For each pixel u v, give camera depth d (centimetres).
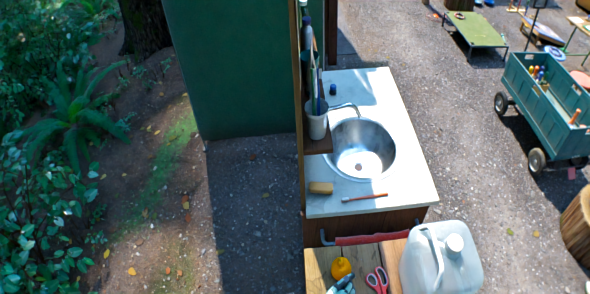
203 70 212.1
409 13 388.1
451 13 346.8
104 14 468.3
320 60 208.8
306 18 114.6
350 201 113.3
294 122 243.9
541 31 320.7
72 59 342.1
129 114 287.3
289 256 195.4
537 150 202.4
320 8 185.0
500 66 304.9
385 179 117.9
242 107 234.1
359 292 97.9
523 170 215.5
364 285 99.2
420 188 113.5
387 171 120.2
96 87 347.6
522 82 217.5
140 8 342.6
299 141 93.5
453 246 77.9
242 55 206.1
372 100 147.3
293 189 228.6
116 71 364.7
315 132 96.2
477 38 307.7
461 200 207.2
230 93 225.7
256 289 183.7
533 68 237.7
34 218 228.9
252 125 245.0
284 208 219.1
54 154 258.5
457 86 286.7
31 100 346.4
